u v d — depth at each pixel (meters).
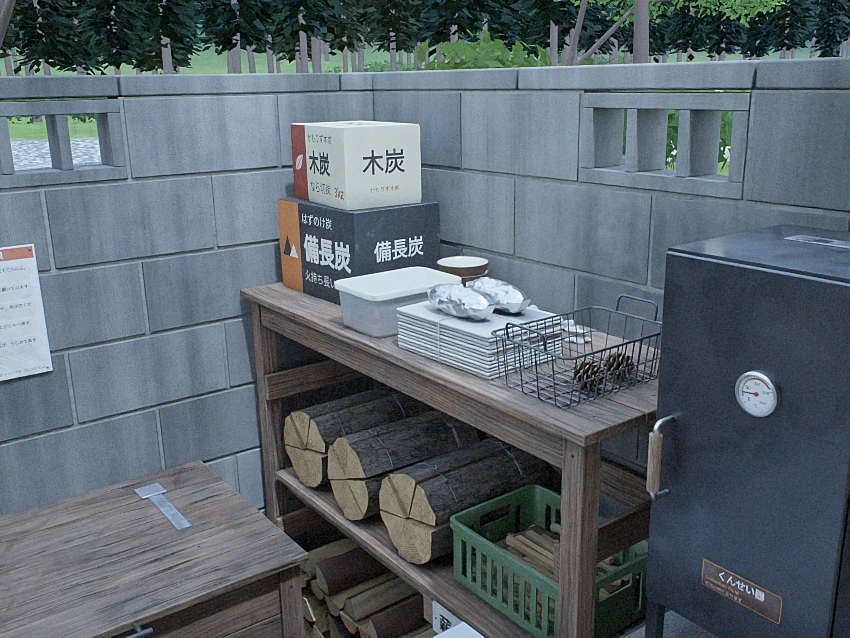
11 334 1.924
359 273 1.973
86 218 1.976
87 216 1.976
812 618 1.109
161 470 2.210
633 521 1.521
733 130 1.488
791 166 1.414
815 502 1.075
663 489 1.276
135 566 1.771
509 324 1.412
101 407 2.093
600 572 1.688
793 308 1.051
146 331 2.127
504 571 1.694
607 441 1.876
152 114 2.017
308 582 2.364
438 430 2.098
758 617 1.179
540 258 1.942
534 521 1.926
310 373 2.332
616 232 1.746
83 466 2.097
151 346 2.138
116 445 2.137
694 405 1.201
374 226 1.972
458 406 1.574
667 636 1.411
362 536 1.987
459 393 1.564
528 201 1.940
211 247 2.180
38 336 1.960
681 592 1.285
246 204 2.212
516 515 1.936
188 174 2.106
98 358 2.063
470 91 2.040
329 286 2.070
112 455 2.136
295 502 2.509
